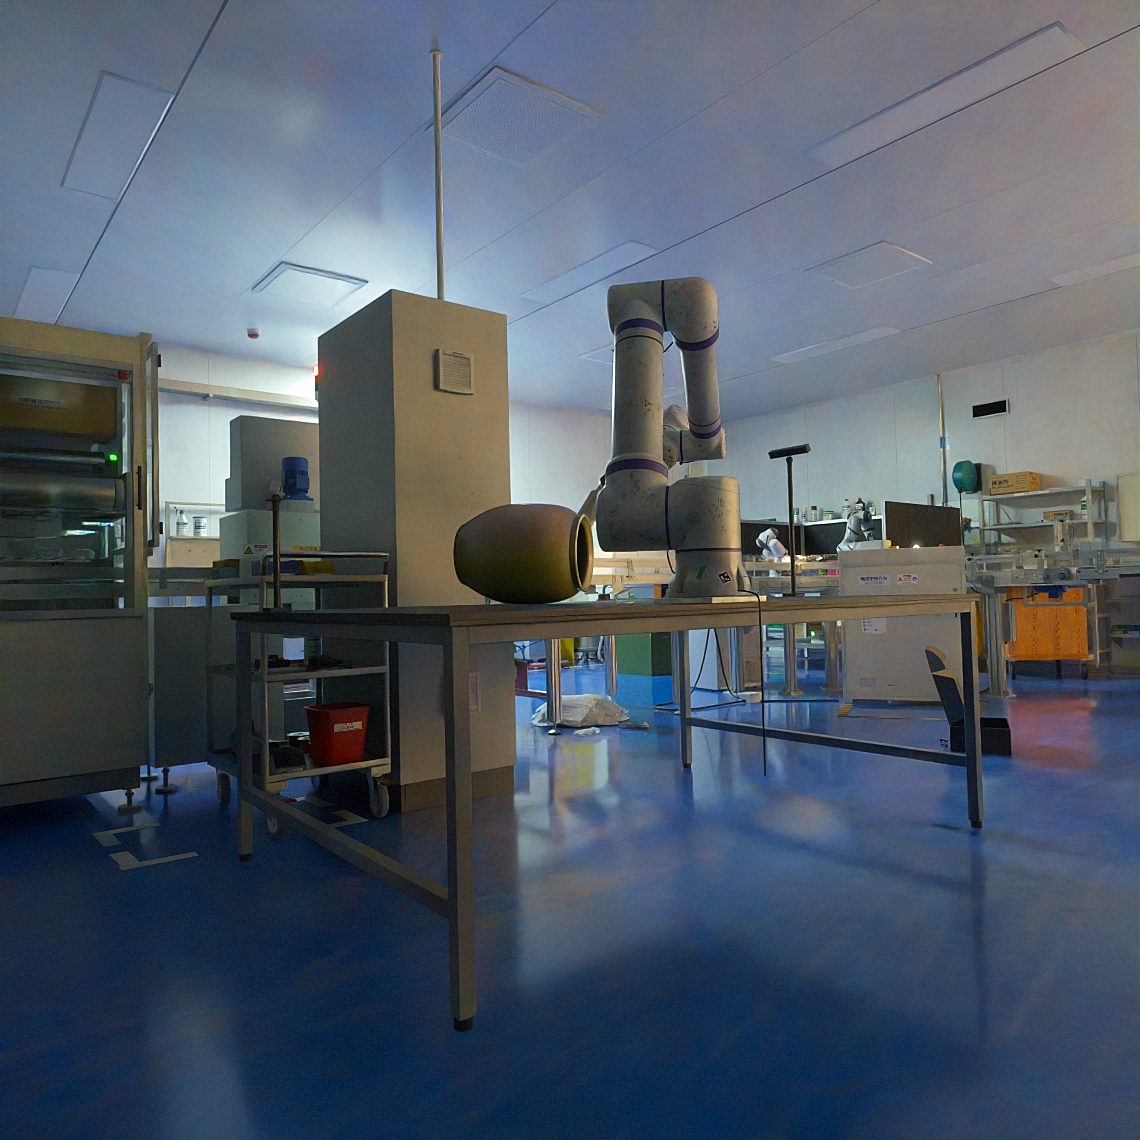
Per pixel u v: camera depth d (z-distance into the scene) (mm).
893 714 4926
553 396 9266
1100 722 4470
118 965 1751
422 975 1670
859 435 9456
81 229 4877
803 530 9039
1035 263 5752
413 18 3171
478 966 1704
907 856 2332
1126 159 4363
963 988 1561
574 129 3923
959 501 8554
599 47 3366
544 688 6748
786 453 3144
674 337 2280
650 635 7532
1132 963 1646
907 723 4591
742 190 4599
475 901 2068
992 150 4239
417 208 4717
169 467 7071
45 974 1716
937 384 8744
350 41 3293
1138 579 7318
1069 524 7598
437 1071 1330
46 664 2911
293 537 3716
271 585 2861
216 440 7320
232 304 6164
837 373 8573
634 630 1730
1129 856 2286
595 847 2484
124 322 6499
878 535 8372
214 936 1890
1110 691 5717
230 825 2829
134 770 3069
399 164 4235
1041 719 4615
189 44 3287
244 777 2438
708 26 3256
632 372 2119
